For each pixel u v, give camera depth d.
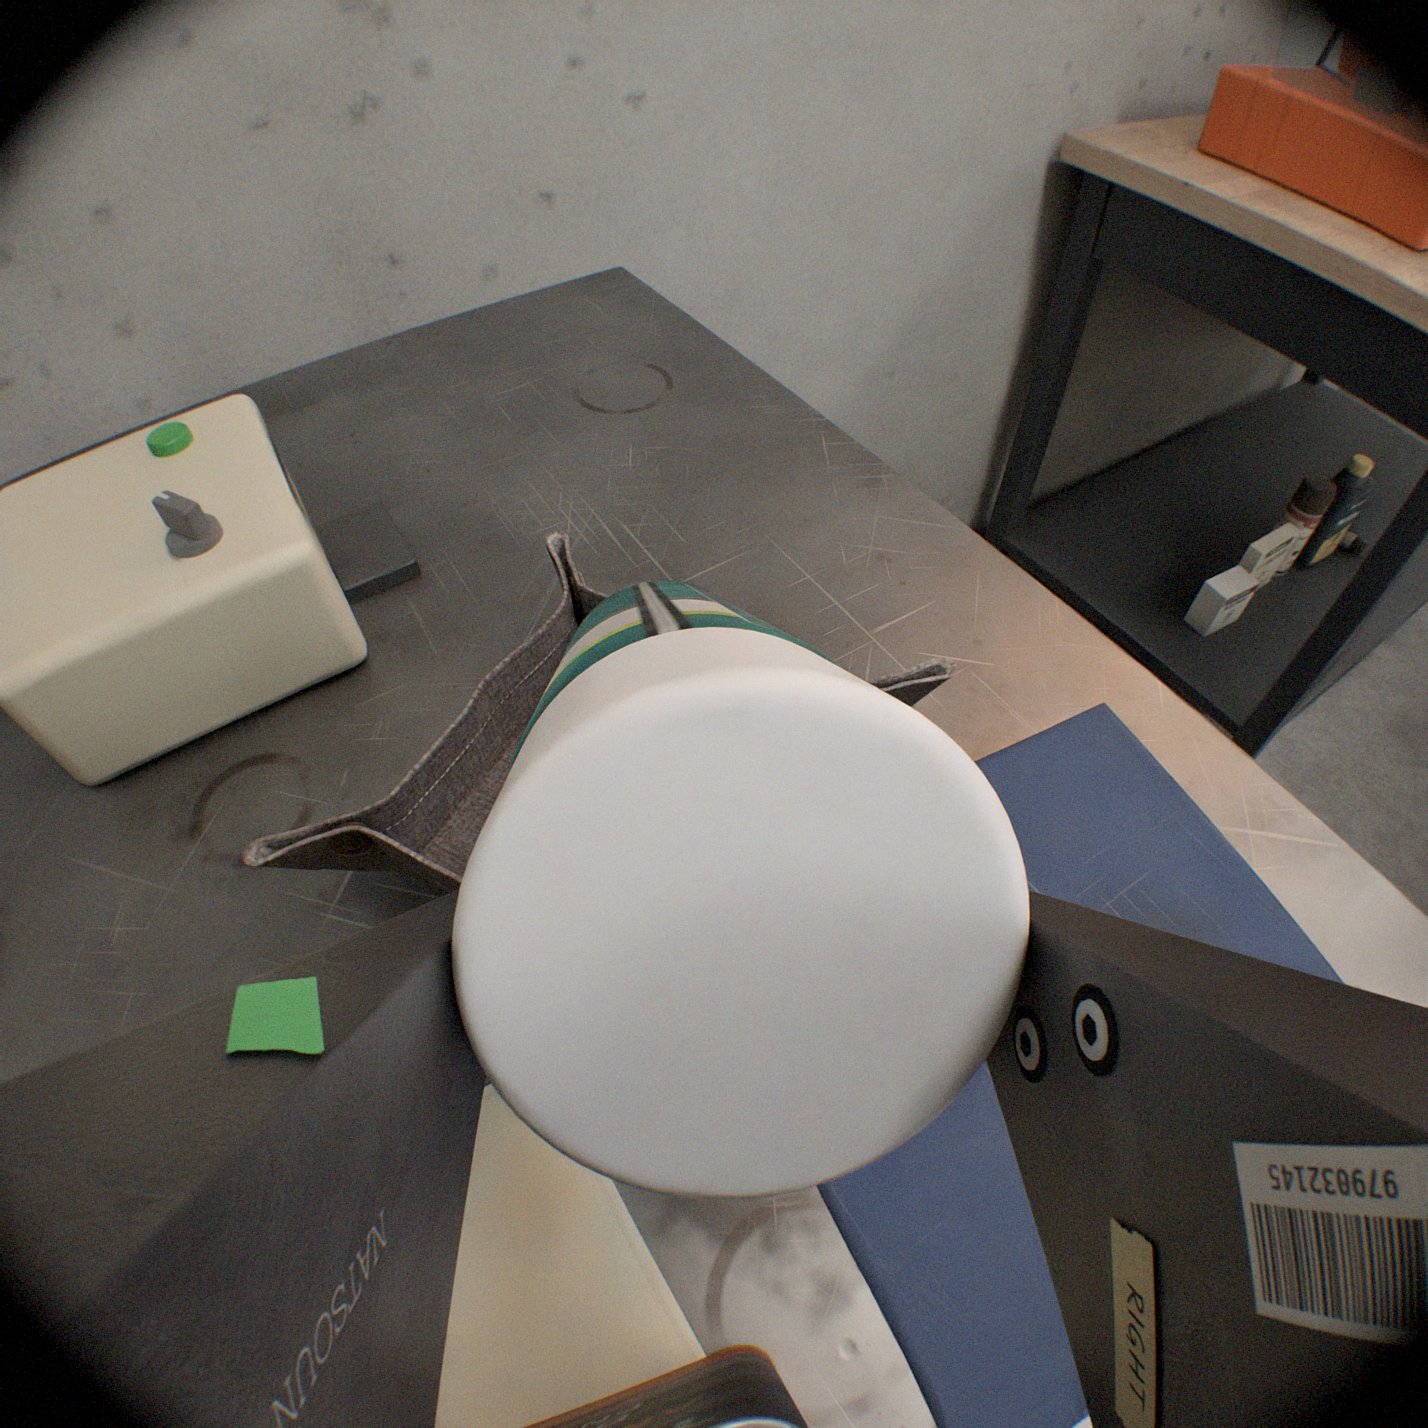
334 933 0.334
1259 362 1.870
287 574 0.361
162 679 0.357
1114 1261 0.064
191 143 0.563
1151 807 0.366
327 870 0.352
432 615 0.448
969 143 0.978
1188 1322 0.054
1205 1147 0.054
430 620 0.446
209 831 0.364
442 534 0.491
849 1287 0.255
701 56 0.736
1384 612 1.423
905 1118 0.086
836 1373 0.239
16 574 0.353
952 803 0.079
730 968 0.079
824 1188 0.274
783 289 0.990
